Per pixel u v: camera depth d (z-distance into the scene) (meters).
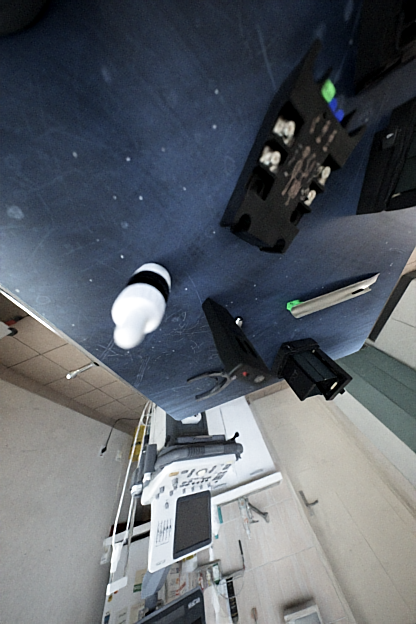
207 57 0.097
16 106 0.092
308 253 0.193
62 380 1.201
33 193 0.114
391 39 0.095
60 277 0.149
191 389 0.316
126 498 1.489
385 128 0.132
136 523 1.461
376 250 0.214
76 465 1.198
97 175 0.115
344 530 1.210
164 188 0.128
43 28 0.081
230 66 0.101
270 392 2.191
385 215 0.186
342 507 1.295
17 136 0.098
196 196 0.136
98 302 0.171
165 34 0.089
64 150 0.105
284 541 1.198
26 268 0.139
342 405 1.669
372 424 1.364
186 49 0.094
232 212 0.124
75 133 0.102
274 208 0.119
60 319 0.172
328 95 0.093
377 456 1.385
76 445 1.250
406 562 1.046
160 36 0.089
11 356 0.988
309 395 0.270
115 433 1.648
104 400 1.461
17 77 0.087
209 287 0.190
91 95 0.095
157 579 0.626
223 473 0.781
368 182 0.155
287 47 0.101
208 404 0.372
